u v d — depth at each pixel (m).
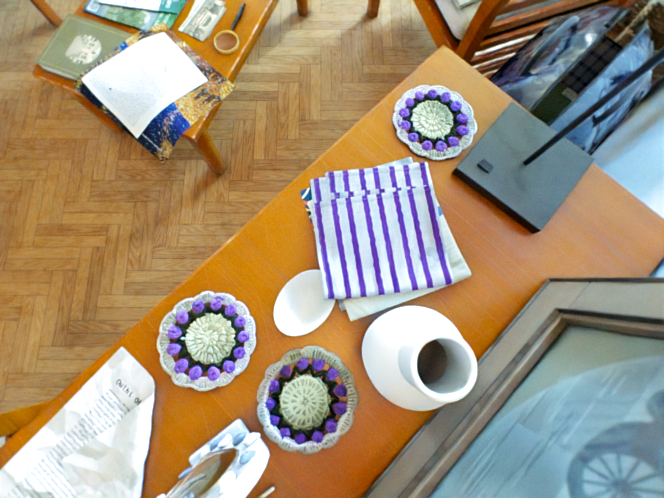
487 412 0.344
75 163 1.269
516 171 0.454
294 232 0.451
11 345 1.123
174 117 0.949
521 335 0.391
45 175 1.257
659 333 0.273
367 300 0.419
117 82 0.941
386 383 0.305
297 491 0.384
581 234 0.455
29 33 1.394
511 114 0.473
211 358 0.411
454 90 0.502
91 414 0.399
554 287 0.414
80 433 0.394
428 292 0.423
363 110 1.330
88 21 0.990
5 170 1.260
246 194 1.248
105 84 0.941
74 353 1.119
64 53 0.965
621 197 0.467
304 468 0.389
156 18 1.021
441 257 0.428
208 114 0.966
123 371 0.410
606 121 0.695
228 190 1.251
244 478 0.260
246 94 1.341
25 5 1.424
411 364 0.254
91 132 1.297
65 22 0.988
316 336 0.422
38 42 1.385
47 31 1.397
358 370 0.413
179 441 0.394
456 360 0.282
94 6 1.029
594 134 0.674
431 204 0.443
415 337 0.280
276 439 0.389
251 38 1.025
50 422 0.397
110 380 0.408
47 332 1.133
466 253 0.447
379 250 0.434
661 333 0.271
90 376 0.409
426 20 1.056
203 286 0.434
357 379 0.411
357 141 0.482
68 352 1.120
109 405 0.401
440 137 0.480
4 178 1.252
